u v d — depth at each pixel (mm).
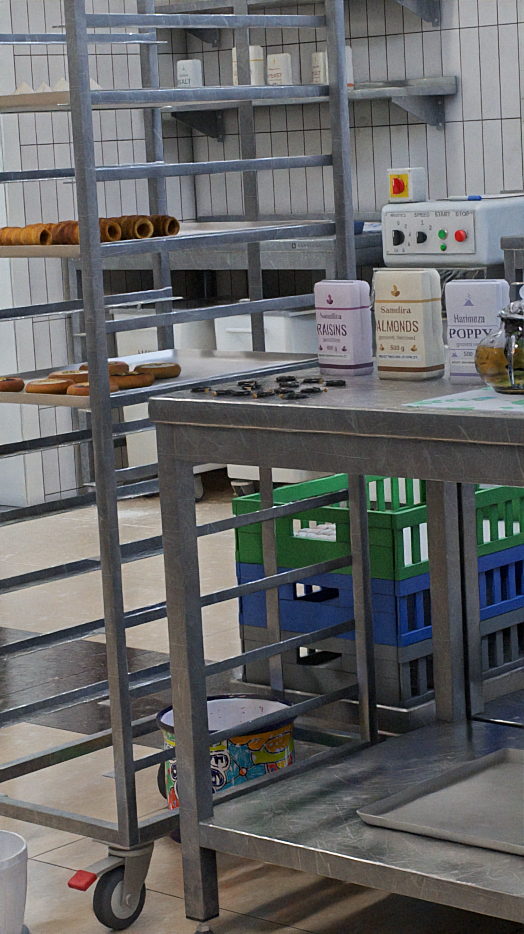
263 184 7915
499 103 7185
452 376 3202
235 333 7203
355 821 3292
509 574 4194
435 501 3758
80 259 3296
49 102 3314
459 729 3764
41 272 7594
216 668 3572
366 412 2980
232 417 3147
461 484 3783
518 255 6372
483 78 7213
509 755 3558
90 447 7713
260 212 7945
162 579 6224
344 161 3702
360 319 3371
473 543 3816
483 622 4137
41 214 7580
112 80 7794
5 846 3441
